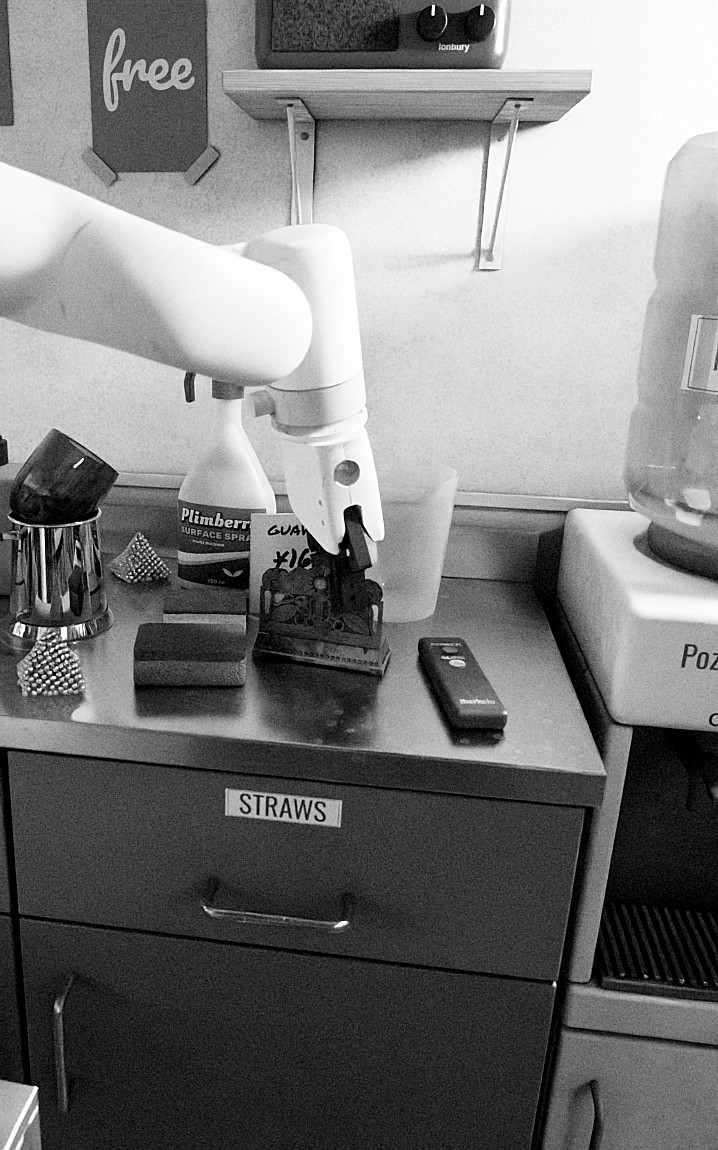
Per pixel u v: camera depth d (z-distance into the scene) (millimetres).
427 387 1027
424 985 749
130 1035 813
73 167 1015
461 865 710
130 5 955
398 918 733
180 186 1003
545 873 701
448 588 1028
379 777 695
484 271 981
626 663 755
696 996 838
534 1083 762
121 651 851
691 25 885
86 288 528
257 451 1078
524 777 677
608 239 953
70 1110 811
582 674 889
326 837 721
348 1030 774
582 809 681
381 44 841
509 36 912
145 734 715
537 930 717
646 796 912
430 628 917
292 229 661
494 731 722
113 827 749
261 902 749
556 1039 885
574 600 946
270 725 724
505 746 700
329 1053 785
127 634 888
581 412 1009
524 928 718
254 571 930
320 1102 803
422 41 837
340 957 757
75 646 859
